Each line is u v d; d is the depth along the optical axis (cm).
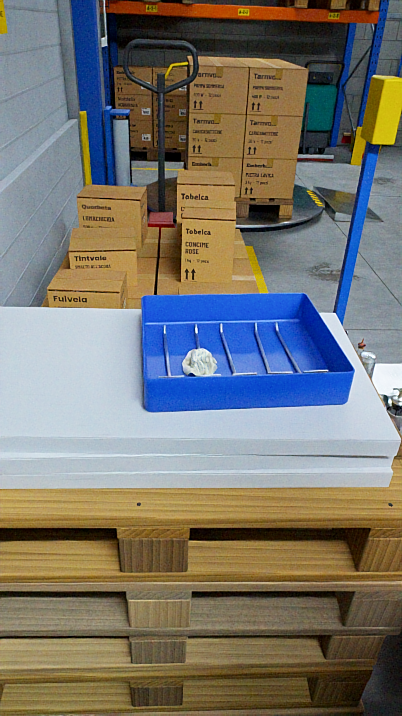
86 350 86.7
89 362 83.7
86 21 354.4
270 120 354.5
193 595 88.6
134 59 627.6
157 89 243.6
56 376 80.1
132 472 71.8
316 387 73.7
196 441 69.6
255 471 72.7
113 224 222.5
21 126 218.7
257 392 73.1
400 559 75.5
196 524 70.0
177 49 623.6
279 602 88.1
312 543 81.1
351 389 79.8
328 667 95.4
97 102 381.6
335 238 378.8
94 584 76.7
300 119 354.9
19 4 214.6
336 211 411.7
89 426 70.5
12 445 69.2
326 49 629.3
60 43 290.6
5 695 100.8
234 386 72.1
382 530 71.9
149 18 605.6
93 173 408.9
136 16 604.1
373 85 175.7
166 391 71.3
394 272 328.6
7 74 200.0
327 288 304.9
